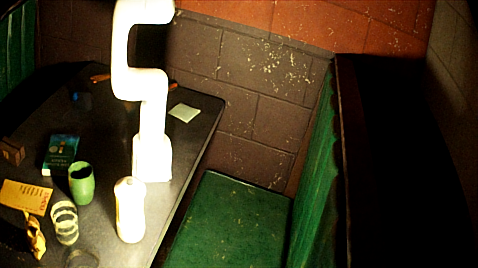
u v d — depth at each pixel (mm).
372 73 1454
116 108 1426
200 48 1584
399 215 1365
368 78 1467
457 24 995
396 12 1326
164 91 1068
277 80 1565
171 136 1350
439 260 895
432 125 1188
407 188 1340
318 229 848
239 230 1494
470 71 872
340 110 1055
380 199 1676
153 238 966
